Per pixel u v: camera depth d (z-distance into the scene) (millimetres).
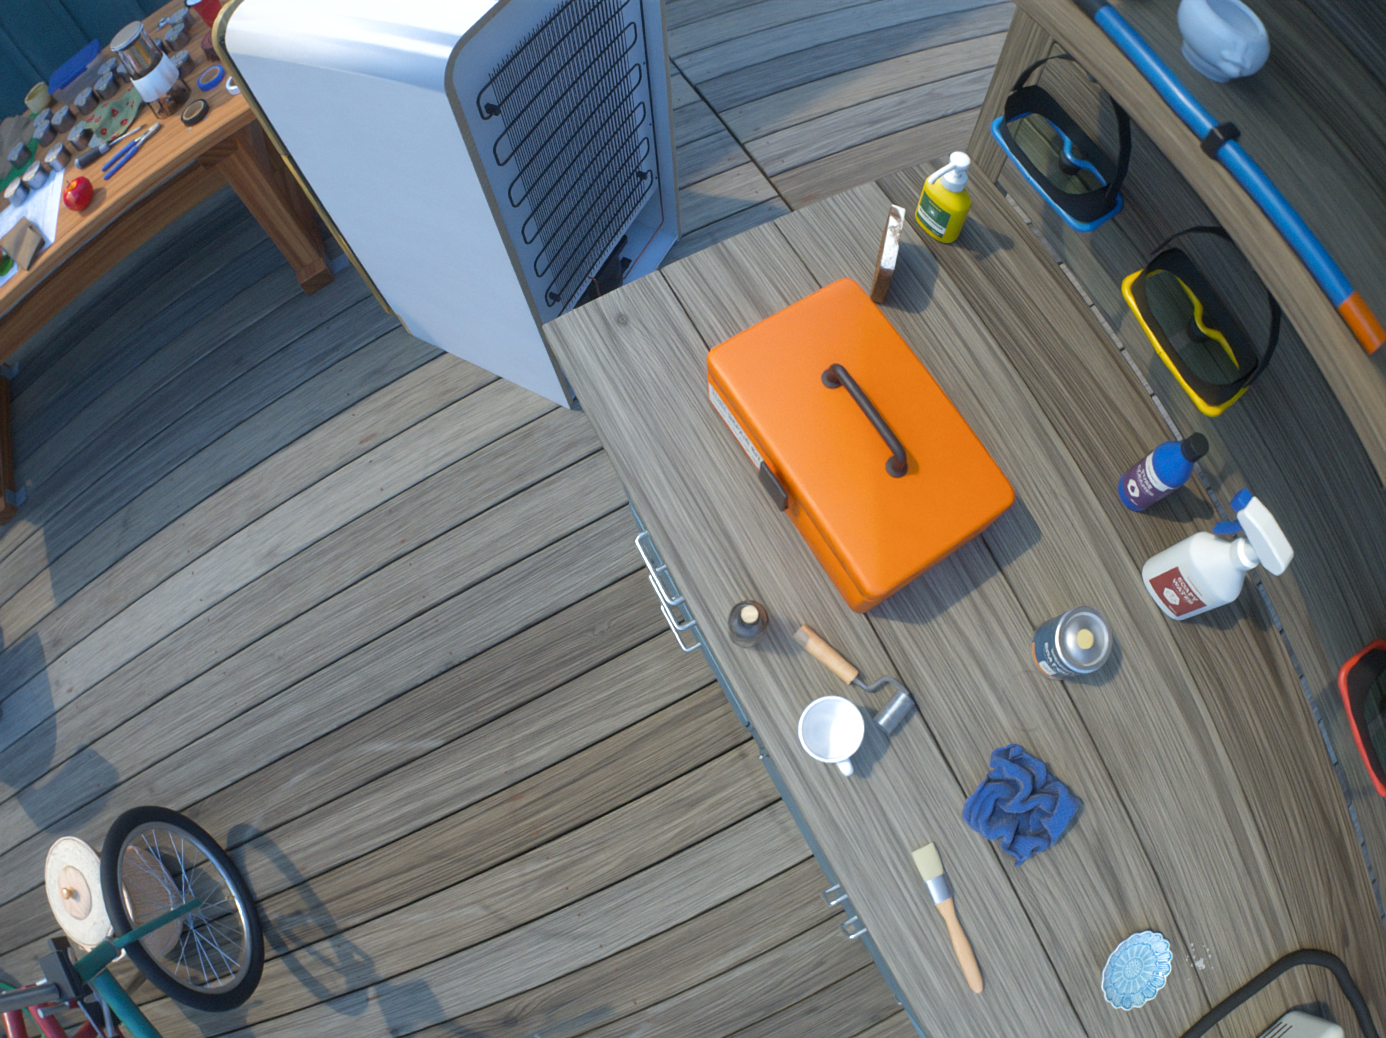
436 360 1943
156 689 1737
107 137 1281
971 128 2119
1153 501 837
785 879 1622
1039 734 820
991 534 878
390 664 1753
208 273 2057
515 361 1761
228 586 1805
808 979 1561
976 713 829
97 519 1862
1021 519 882
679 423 917
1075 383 924
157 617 1787
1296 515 742
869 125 2118
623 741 1705
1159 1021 720
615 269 1849
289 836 1647
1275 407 710
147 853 1560
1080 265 934
